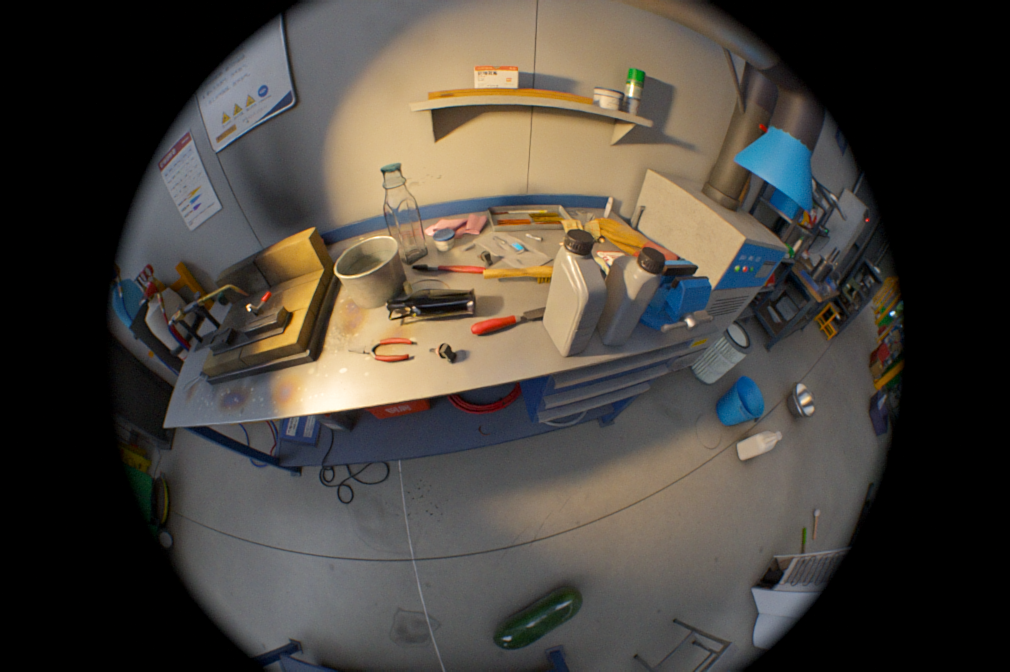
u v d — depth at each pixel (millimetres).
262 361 443
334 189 658
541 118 635
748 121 356
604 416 1236
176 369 558
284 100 316
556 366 491
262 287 540
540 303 591
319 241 554
